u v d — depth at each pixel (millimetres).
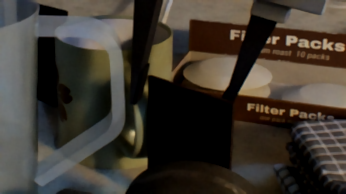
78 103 545
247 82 656
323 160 463
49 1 849
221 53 739
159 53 537
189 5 793
